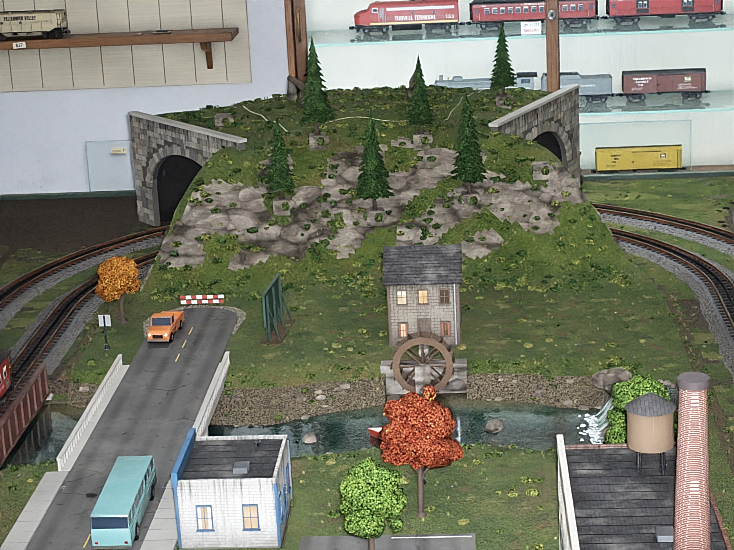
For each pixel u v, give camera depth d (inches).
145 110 212.20
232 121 139.00
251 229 126.41
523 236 126.29
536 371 105.11
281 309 115.63
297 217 128.34
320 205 129.73
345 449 98.15
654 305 115.89
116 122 212.87
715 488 86.18
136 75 210.48
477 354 107.90
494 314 115.71
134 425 98.63
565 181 129.86
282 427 102.01
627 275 122.44
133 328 116.67
